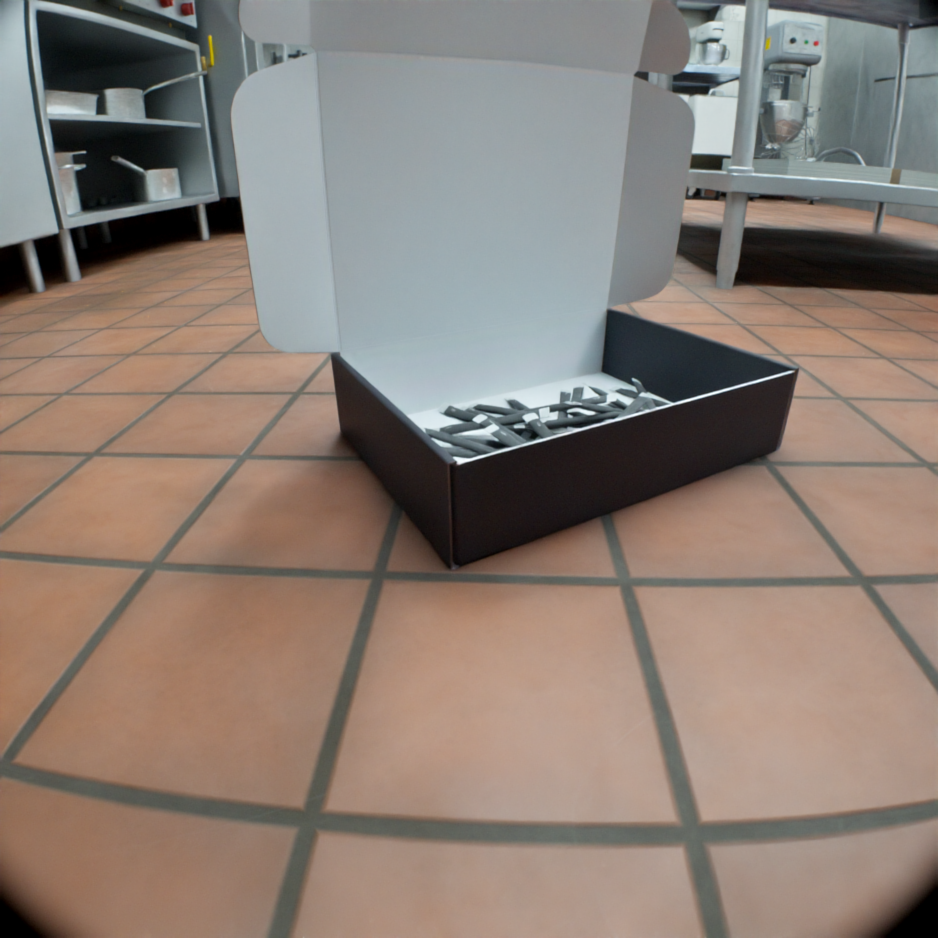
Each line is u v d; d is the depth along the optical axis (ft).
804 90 13.611
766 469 1.496
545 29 1.484
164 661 0.937
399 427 1.235
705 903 0.588
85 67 6.059
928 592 1.033
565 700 0.864
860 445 1.610
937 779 0.684
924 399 1.926
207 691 0.882
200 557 1.199
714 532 1.248
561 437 1.149
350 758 0.780
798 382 2.083
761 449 1.543
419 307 1.713
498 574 1.137
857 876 0.587
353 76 1.337
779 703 0.836
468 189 1.618
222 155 6.809
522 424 1.719
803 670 0.890
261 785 0.739
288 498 1.411
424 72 1.410
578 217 1.840
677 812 0.693
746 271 4.239
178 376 2.265
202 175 6.744
